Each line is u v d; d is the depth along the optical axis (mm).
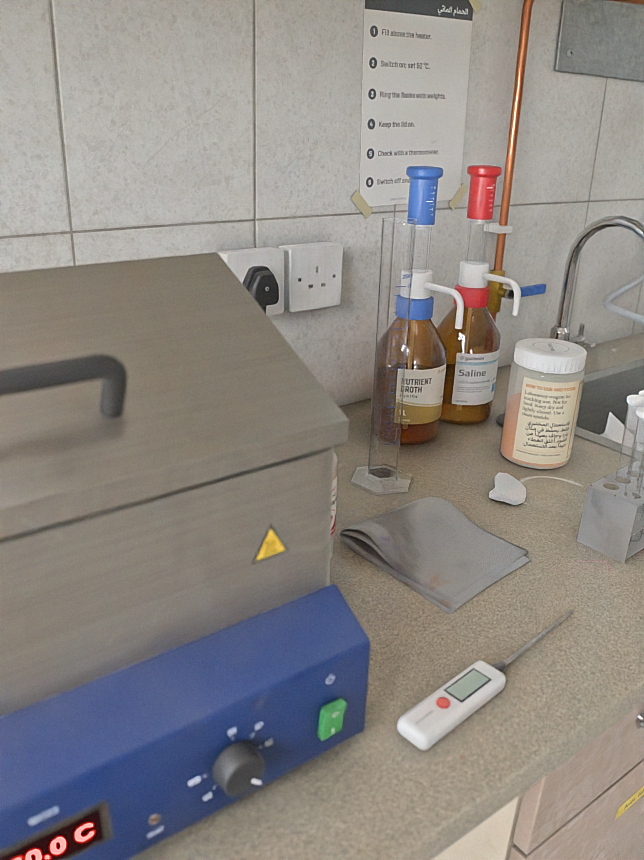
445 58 1061
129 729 406
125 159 841
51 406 404
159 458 400
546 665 616
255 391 461
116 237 867
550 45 1180
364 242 1091
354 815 476
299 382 479
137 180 858
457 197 1170
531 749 531
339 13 937
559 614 682
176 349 467
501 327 1349
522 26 1090
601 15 1218
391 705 570
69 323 456
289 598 491
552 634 654
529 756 525
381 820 473
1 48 727
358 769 512
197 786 438
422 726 529
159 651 439
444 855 768
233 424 435
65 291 476
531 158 1244
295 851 451
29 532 365
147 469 393
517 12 1114
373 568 747
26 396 404
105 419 409
